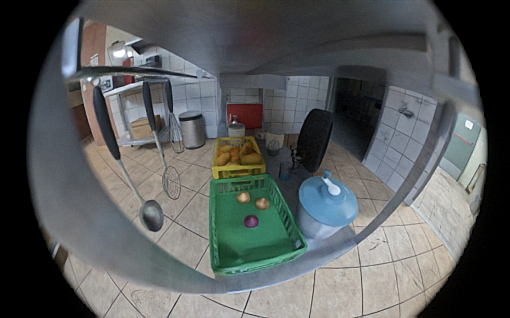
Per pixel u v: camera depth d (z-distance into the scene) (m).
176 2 0.056
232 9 0.089
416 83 0.128
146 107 0.241
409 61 0.060
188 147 1.459
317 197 0.413
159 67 1.154
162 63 1.144
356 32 0.090
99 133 1.190
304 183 0.495
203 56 0.314
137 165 1.114
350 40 0.111
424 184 0.521
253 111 1.394
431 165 0.464
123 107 1.209
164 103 1.353
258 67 0.582
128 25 0.056
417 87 0.143
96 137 1.188
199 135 1.487
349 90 4.177
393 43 0.058
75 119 1.175
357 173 1.184
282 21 0.115
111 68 0.082
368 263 0.396
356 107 4.016
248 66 0.587
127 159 1.185
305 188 0.464
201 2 0.067
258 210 0.559
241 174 0.709
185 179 1.035
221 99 1.594
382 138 1.036
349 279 0.355
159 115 1.361
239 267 0.260
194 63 0.408
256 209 0.564
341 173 1.192
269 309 0.292
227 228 0.467
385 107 0.940
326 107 1.971
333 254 0.356
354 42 0.107
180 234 0.599
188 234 0.611
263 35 0.172
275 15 0.101
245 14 0.102
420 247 0.283
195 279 0.109
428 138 0.146
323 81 1.753
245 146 0.911
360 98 3.209
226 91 1.557
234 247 0.396
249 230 0.466
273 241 0.425
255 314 0.269
